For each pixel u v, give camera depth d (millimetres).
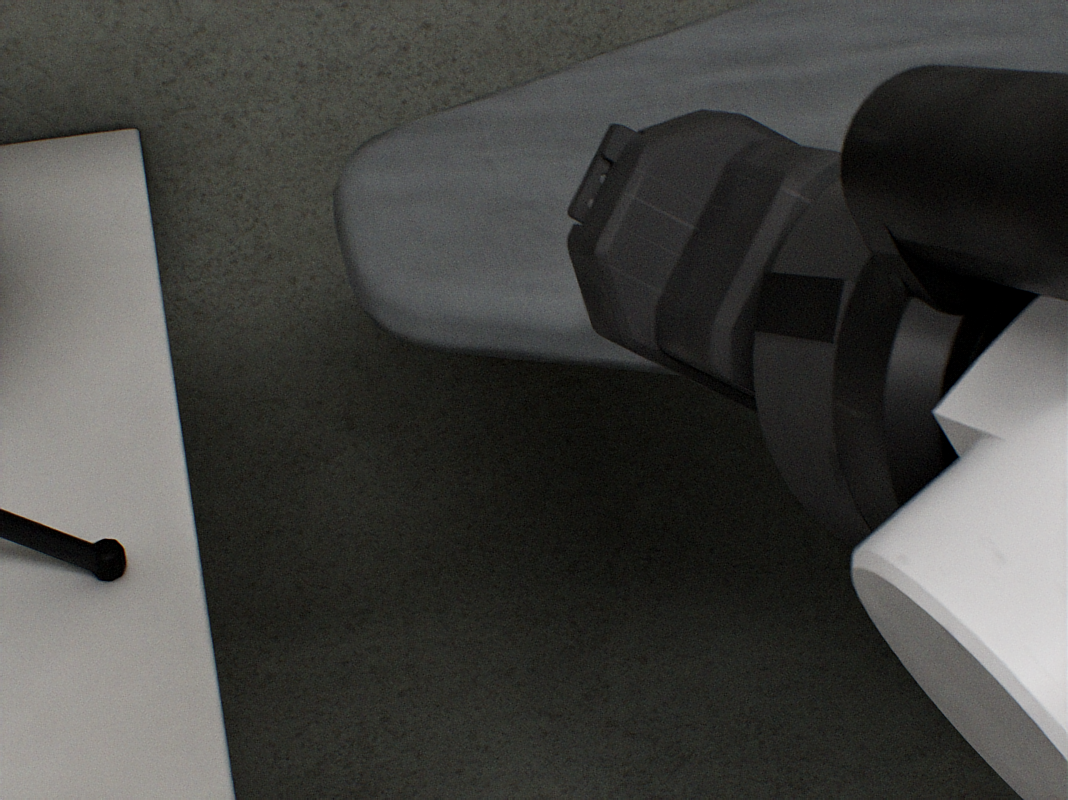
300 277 1175
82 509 915
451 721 1359
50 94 1096
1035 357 412
